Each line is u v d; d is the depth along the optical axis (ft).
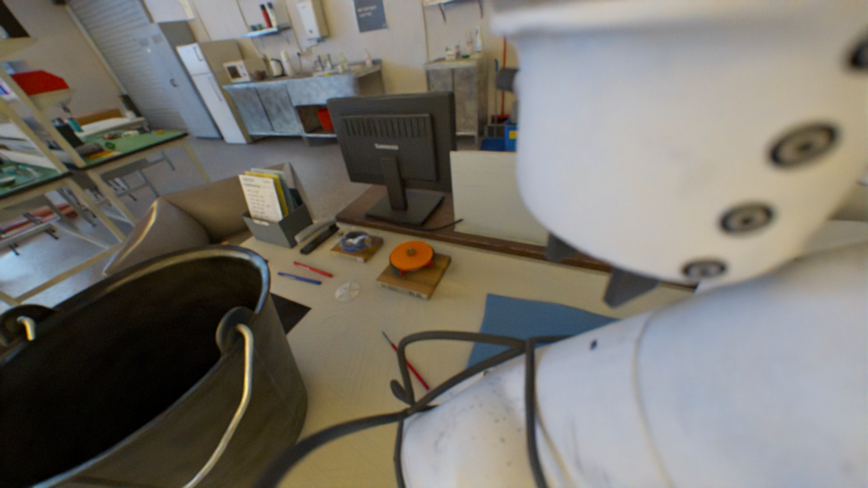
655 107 0.166
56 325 1.201
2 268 8.667
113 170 9.300
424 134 2.494
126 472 0.825
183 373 1.603
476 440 0.411
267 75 14.709
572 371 0.363
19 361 1.091
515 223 2.513
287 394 1.343
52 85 6.147
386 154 2.811
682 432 0.224
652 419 0.248
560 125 0.222
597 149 0.203
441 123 2.430
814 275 0.193
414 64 11.641
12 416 1.016
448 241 2.799
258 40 14.010
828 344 0.165
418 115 2.426
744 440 0.188
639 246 0.213
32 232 9.016
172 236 4.220
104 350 1.328
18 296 6.172
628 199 0.201
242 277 1.469
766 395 0.182
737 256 0.187
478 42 9.738
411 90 12.332
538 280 2.131
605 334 0.359
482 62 9.792
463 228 2.806
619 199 0.206
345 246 2.602
